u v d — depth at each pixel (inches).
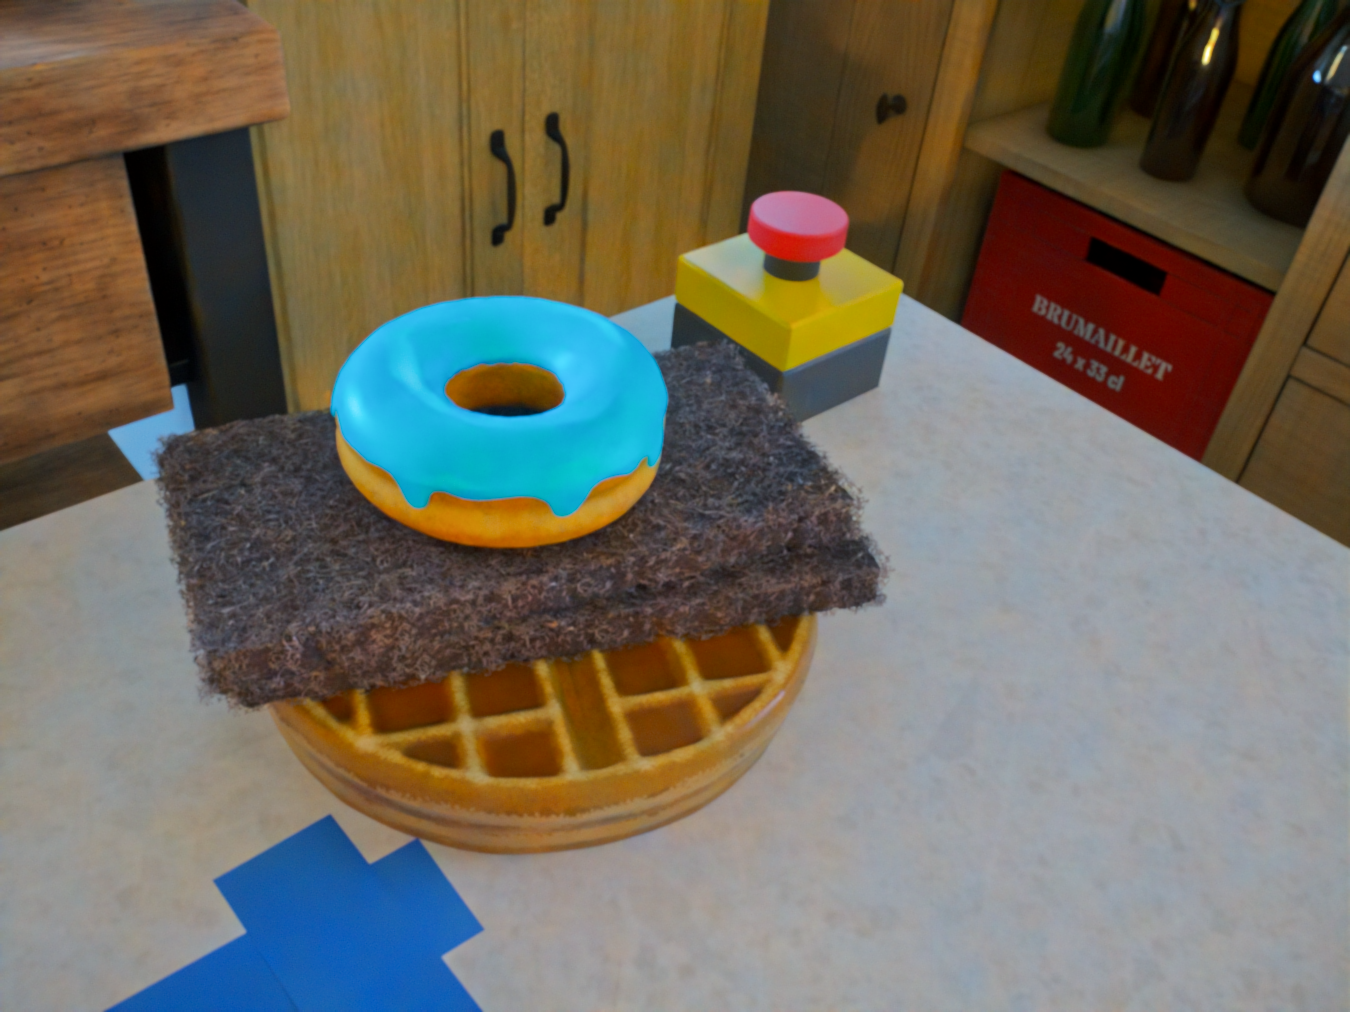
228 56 17.56
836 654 16.16
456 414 12.44
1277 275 50.15
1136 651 16.68
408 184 46.47
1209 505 19.42
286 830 13.36
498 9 45.62
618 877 13.26
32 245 17.68
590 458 12.38
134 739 14.14
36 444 19.39
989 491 19.22
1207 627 17.18
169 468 13.79
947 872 13.66
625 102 53.44
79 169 17.54
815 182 66.91
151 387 20.17
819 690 15.63
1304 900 13.77
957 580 17.51
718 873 13.40
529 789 12.27
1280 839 14.40
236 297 20.31
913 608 16.98
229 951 12.21
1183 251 68.60
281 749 14.20
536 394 14.40
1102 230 59.08
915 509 18.71
